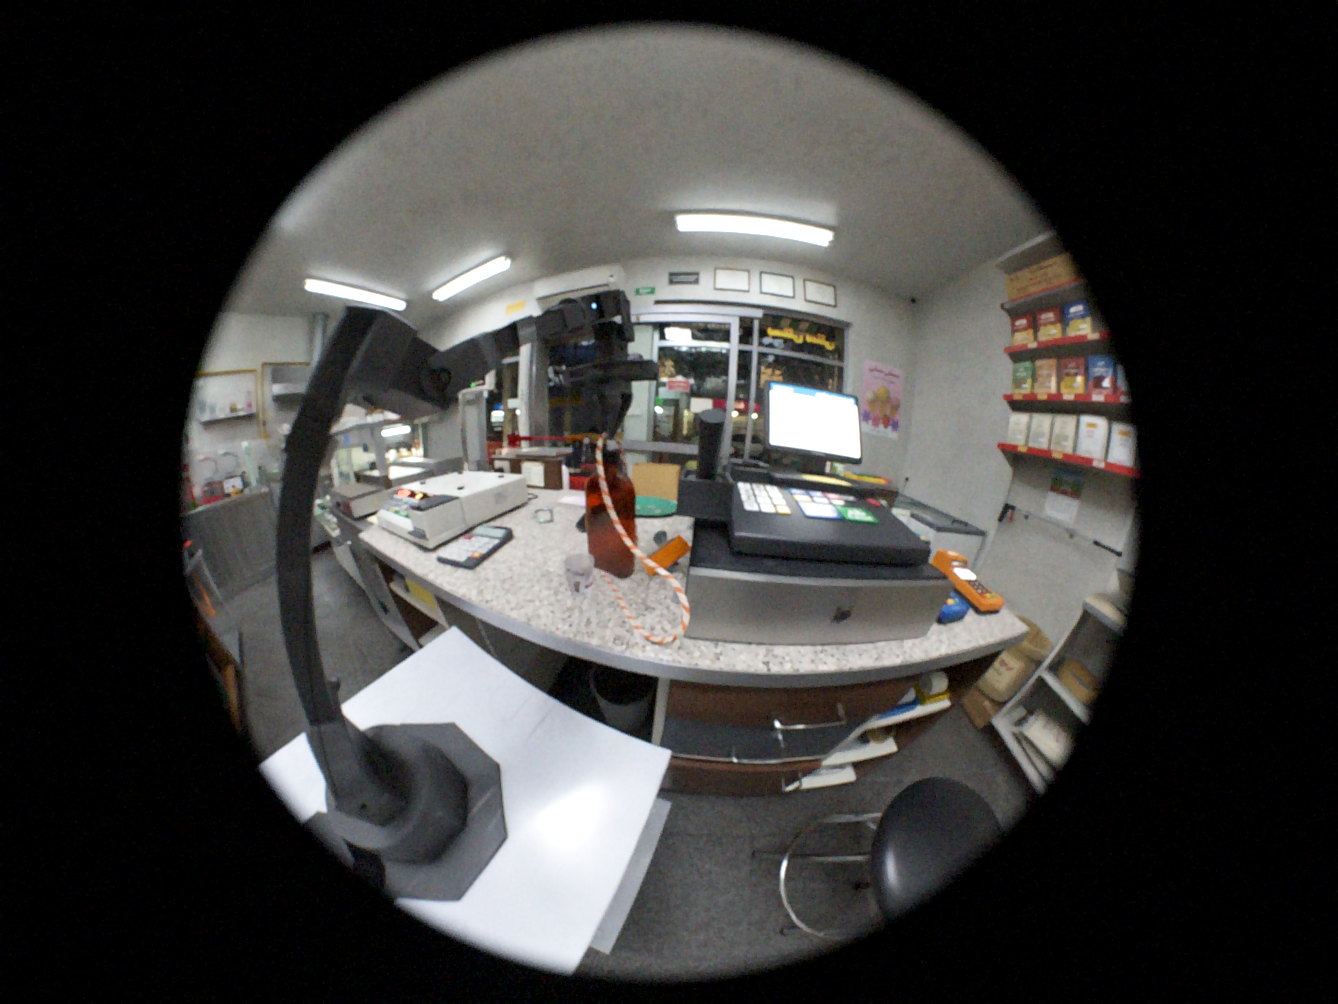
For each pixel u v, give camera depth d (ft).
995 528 2.375
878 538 0.860
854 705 0.771
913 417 5.180
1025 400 1.329
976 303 1.943
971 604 0.785
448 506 1.402
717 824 1.280
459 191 1.743
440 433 3.110
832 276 4.547
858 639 0.786
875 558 0.825
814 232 3.084
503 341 0.500
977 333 2.247
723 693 0.842
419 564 1.122
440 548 1.346
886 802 0.939
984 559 2.569
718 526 1.235
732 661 0.800
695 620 0.883
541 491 2.901
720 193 2.754
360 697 0.442
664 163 2.089
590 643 0.858
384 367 0.220
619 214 3.552
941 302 2.987
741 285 5.262
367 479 2.069
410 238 2.308
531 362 6.903
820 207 2.423
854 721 0.911
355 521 1.446
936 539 3.004
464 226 2.776
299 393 2.736
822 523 0.983
